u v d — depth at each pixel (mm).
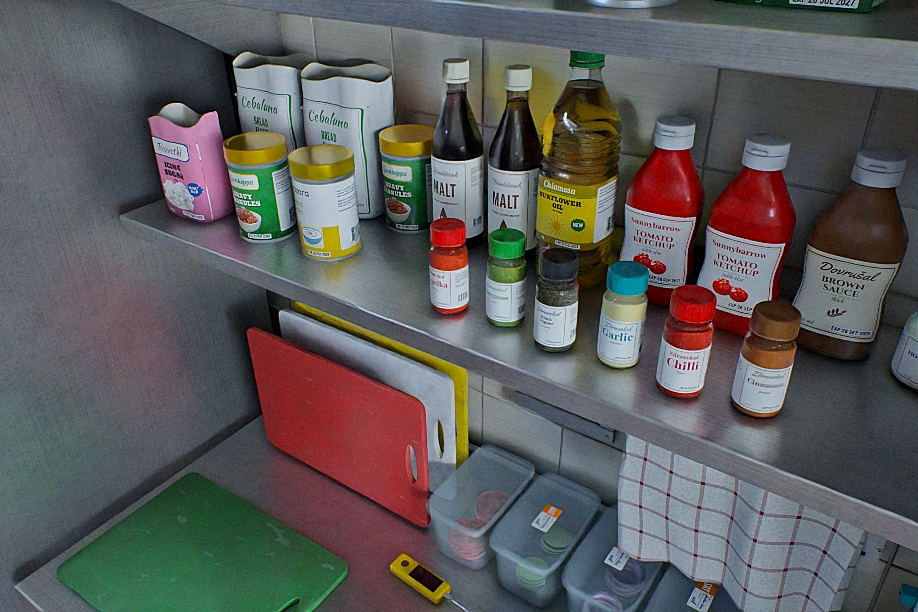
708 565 896
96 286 1141
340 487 1292
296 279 906
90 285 1132
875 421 663
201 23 1031
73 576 1129
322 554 1154
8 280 1031
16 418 1099
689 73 812
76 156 1058
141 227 1058
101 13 1030
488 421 1262
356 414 1173
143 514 1233
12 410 1090
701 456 653
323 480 1308
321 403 1220
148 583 1115
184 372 1330
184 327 1301
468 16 597
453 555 1162
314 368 1186
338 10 674
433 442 1207
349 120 976
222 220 1060
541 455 1221
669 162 760
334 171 889
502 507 1204
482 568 1140
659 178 773
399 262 941
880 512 576
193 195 1025
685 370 672
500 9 578
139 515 1231
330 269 927
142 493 1333
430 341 799
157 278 1226
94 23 1026
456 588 1109
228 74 1269
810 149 774
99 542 1184
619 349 720
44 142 1017
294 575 1121
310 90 996
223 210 1057
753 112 791
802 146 777
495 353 763
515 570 1136
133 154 1128
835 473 608
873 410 676
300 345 1313
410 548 1175
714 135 825
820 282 719
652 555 938
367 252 966
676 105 836
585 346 771
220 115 1235
